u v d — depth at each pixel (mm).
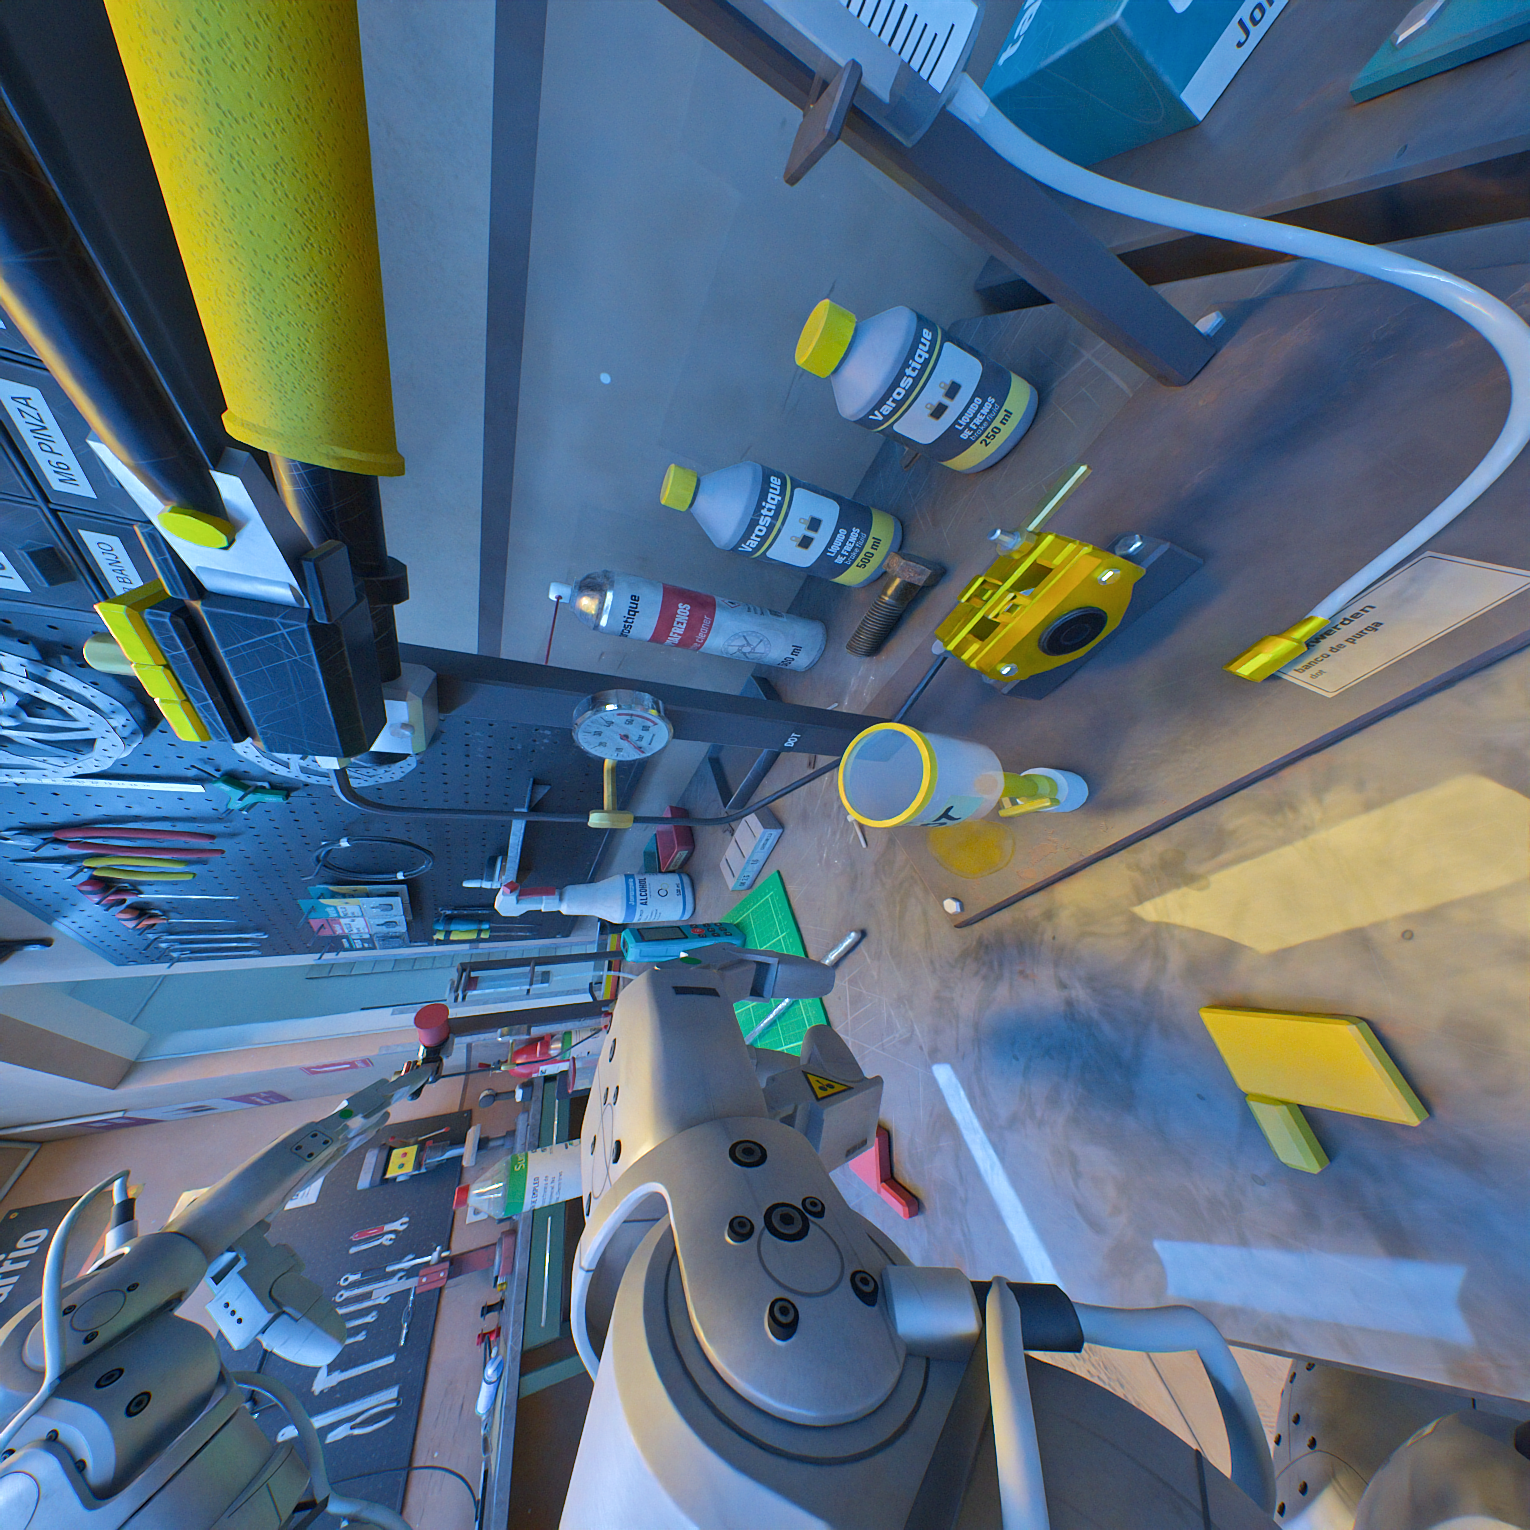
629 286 318
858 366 244
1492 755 127
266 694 127
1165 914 185
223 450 82
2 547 289
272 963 1038
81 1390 207
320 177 87
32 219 53
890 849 327
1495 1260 116
